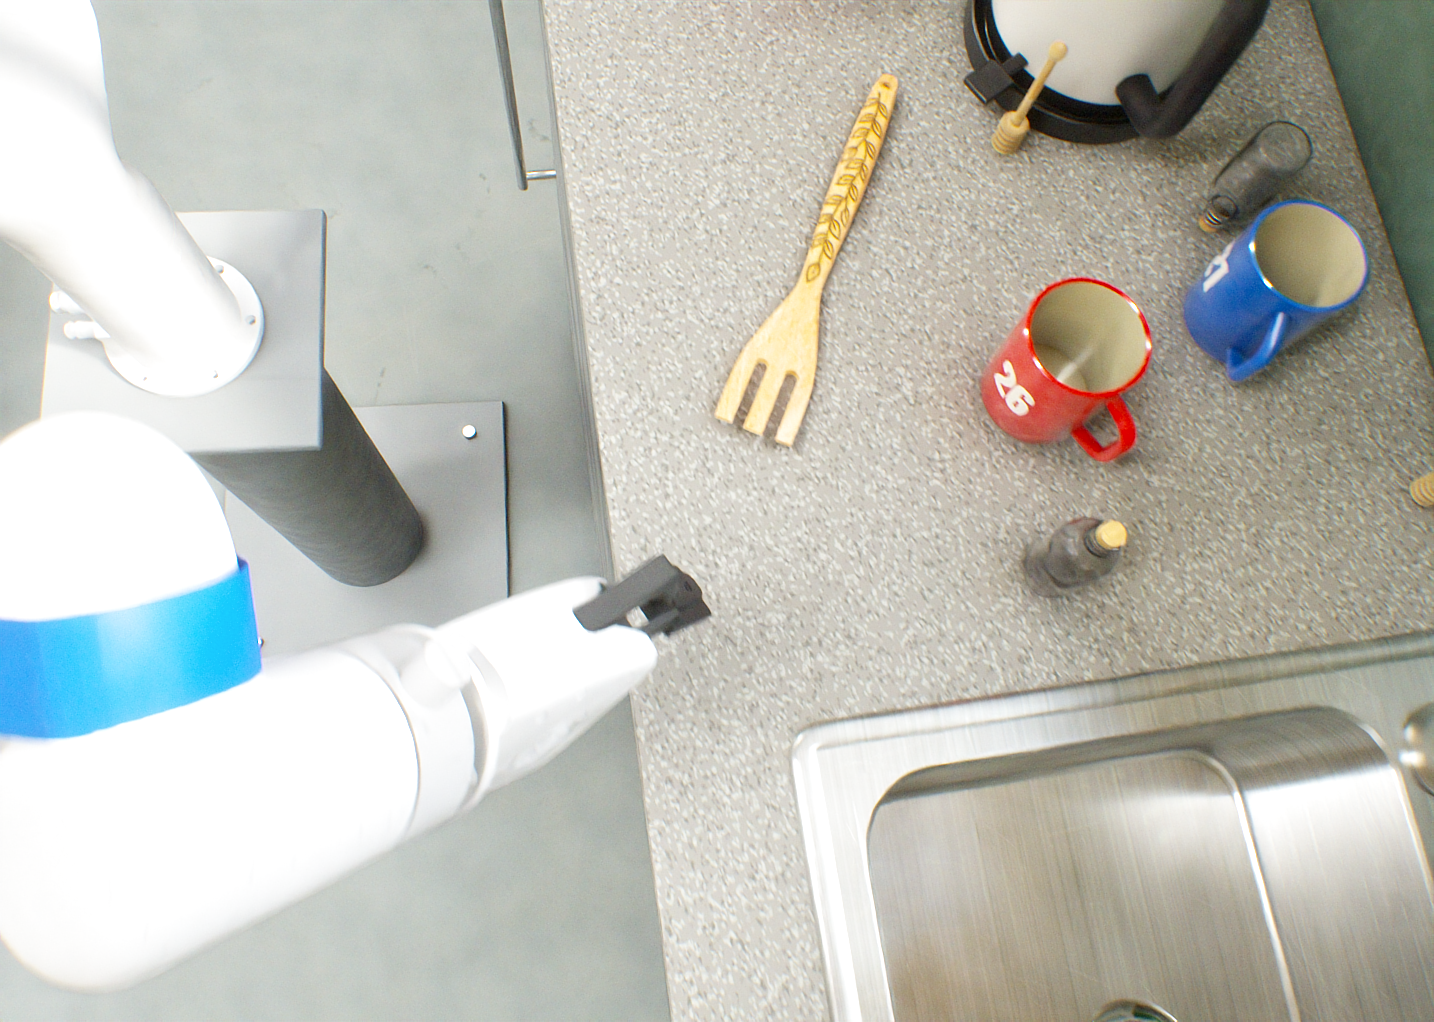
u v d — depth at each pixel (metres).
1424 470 0.785
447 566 1.599
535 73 1.848
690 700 0.691
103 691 0.287
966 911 0.837
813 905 0.664
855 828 0.677
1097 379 0.752
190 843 0.291
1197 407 0.781
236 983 1.438
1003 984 0.825
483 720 0.401
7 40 0.643
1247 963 0.847
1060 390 0.673
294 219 0.968
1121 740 0.716
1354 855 0.765
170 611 0.297
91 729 0.286
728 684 0.696
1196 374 0.788
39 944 0.292
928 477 0.746
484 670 0.405
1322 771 0.786
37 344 1.641
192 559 0.315
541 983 1.473
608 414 0.736
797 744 0.686
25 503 0.289
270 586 1.567
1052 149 0.827
